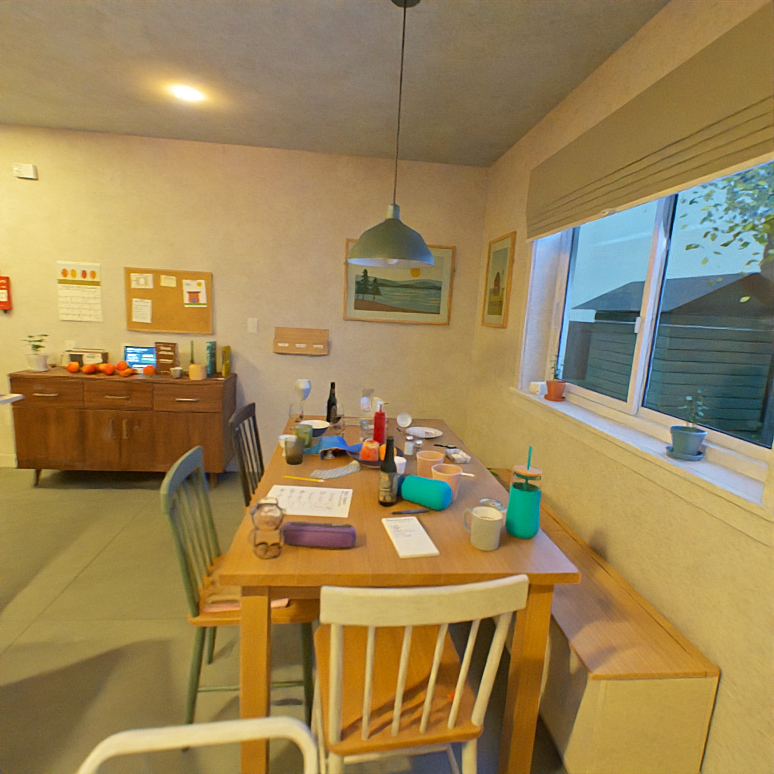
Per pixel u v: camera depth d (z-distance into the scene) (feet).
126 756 4.532
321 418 8.480
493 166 11.159
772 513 3.646
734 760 4.026
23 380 9.971
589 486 6.461
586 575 5.541
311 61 6.919
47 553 7.938
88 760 2.019
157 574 7.517
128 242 10.998
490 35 6.024
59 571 7.450
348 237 11.459
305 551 3.892
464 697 3.664
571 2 5.309
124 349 10.950
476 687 5.607
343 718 3.417
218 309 11.474
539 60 6.545
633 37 5.850
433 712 3.511
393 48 6.451
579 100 7.149
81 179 10.659
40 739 4.654
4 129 10.331
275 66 7.126
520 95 7.616
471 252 11.816
